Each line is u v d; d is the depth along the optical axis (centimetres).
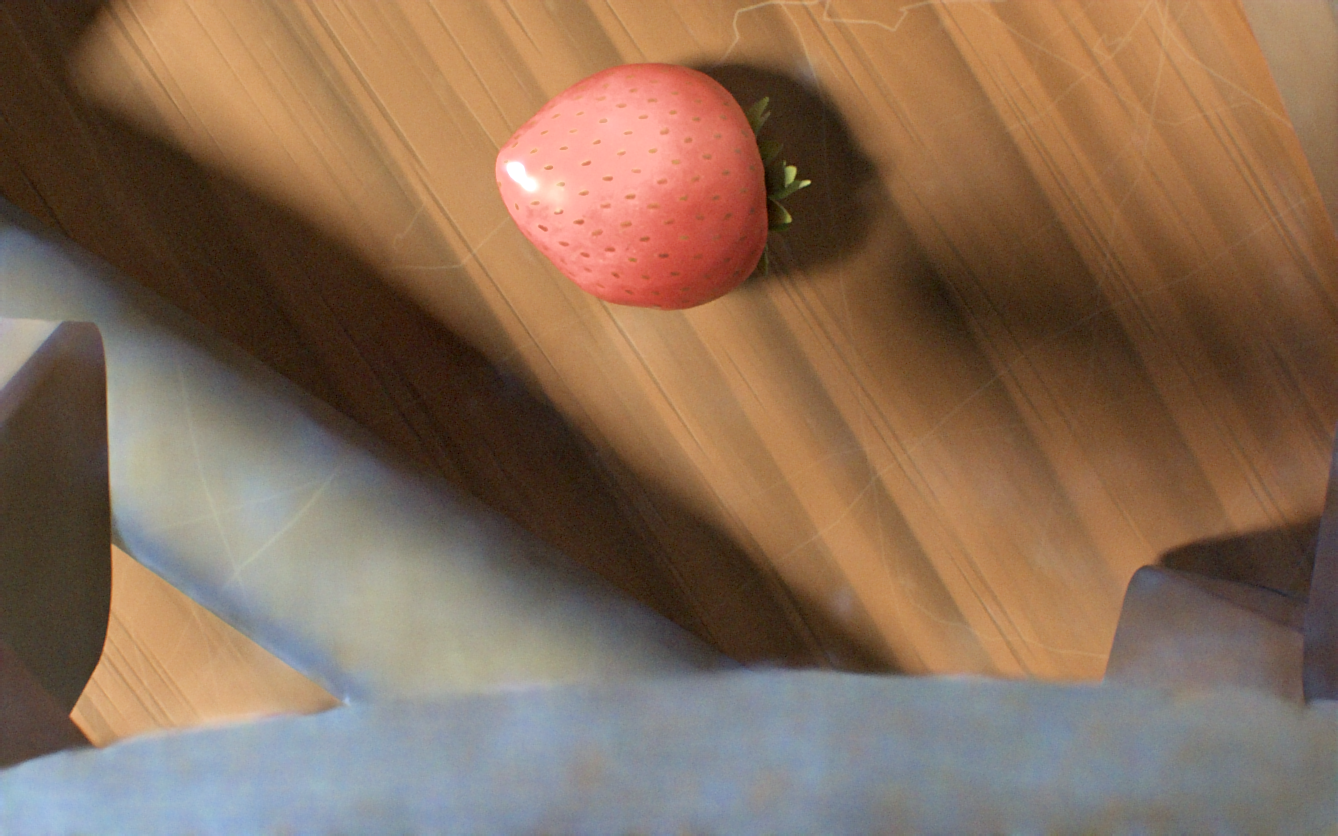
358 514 20.1
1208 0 24.3
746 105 23.6
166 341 19.6
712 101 21.6
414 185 23.1
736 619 24.0
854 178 23.8
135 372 19.3
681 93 21.4
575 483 23.6
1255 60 24.4
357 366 23.2
